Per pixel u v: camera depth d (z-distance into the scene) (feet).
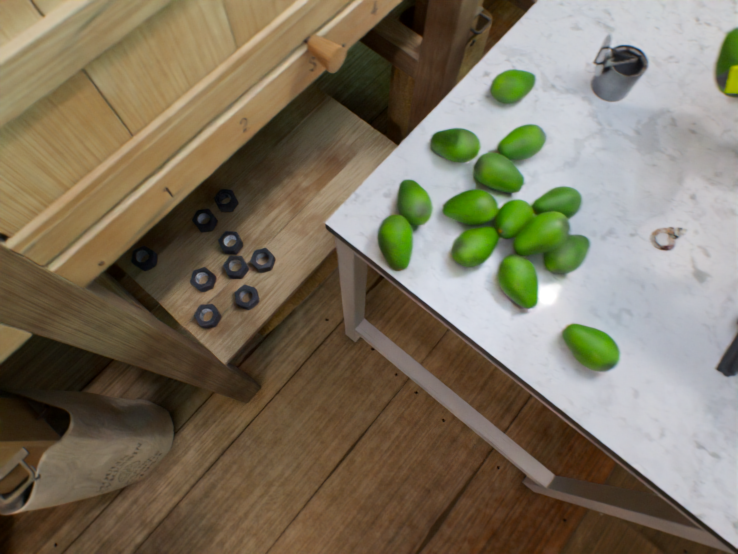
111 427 3.780
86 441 3.424
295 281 4.143
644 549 4.788
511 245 2.574
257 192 4.407
